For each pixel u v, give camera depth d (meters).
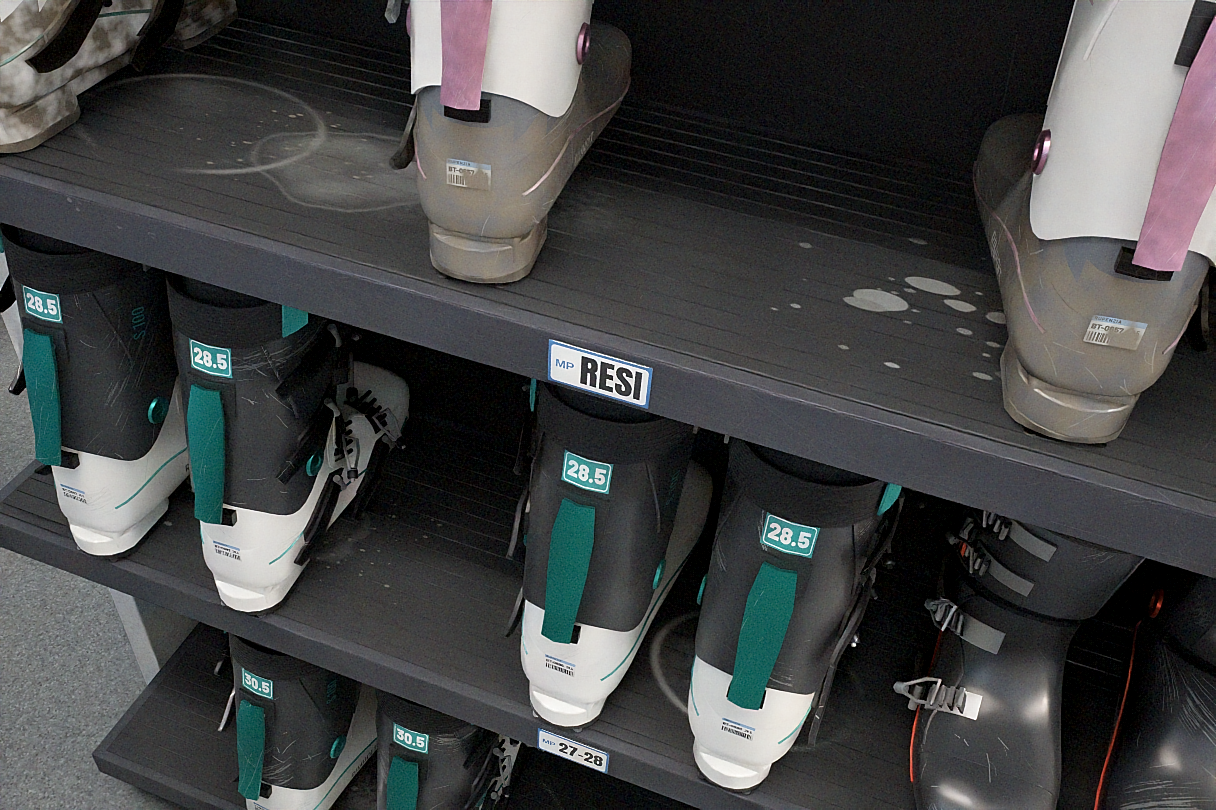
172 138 0.834
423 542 1.139
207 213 0.761
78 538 1.081
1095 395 0.617
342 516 1.159
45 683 1.664
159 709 1.505
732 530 0.823
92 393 0.979
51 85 0.794
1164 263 0.537
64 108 0.824
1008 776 0.878
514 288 0.714
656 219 0.787
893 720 1.014
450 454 1.240
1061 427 0.623
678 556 1.040
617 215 0.791
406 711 1.136
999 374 0.680
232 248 0.748
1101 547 0.765
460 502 1.186
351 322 0.752
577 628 0.899
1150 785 0.874
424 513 1.169
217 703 1.517
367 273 0.724
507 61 0.625
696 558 1.147
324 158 0.826
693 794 0.977
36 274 0.920
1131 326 0.580
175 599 1.096
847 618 0.853
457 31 0.604
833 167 0.862
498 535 1.153
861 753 0.988
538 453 0.857
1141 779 0.879
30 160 0.798
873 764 0.981
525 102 0.641
